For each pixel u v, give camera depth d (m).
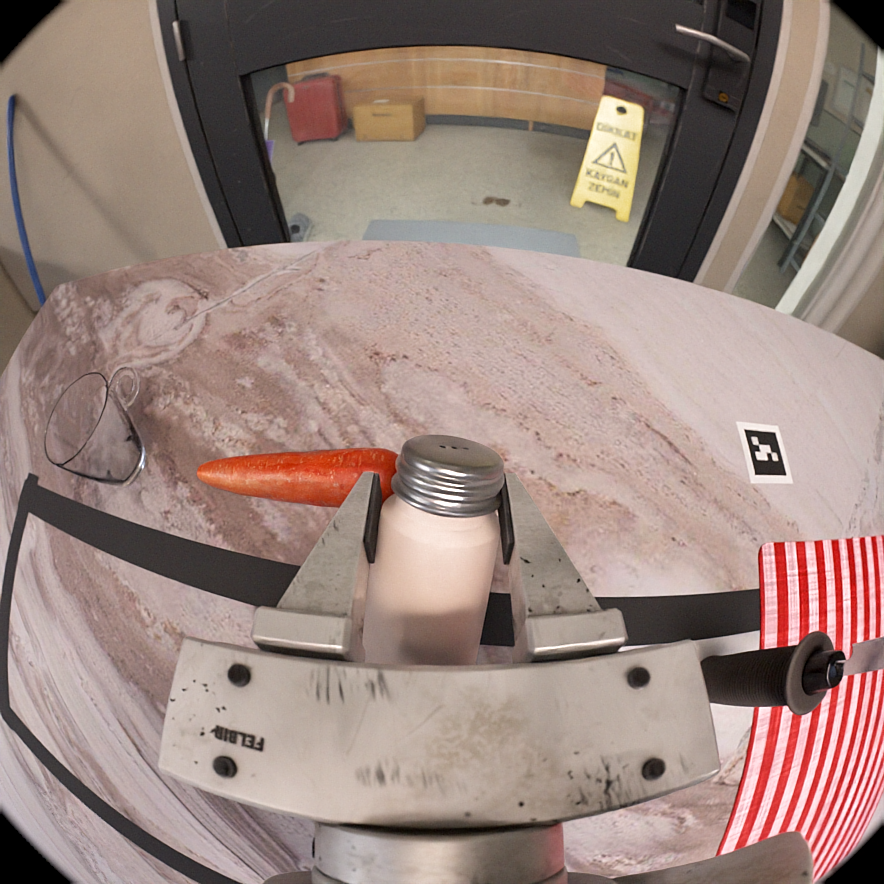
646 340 0.346
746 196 0.496
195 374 0.331
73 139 0.385
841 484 0.270
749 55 0.243
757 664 0.149
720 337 0.353
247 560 0.252
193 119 0.457
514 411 0.308
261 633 0.097
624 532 0.262
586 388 0.319
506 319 0.354
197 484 0.279
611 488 0.278
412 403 0.312
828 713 0.162
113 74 0.292
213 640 0.223
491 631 0.233
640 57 0.342
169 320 0.370
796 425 0.303
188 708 0.070
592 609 0.109
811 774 0.133
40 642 0.193
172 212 0.644
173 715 0.067
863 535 0.241
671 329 0.355
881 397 0.327
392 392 0.317
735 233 0.574
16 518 0.250
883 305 0.531
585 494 0.276
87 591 0.228
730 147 0.425
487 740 0.072
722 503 0.269
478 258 0.397
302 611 0.105
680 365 0.333
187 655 0.081
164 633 0.221
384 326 0.351
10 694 0.147
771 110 0.321
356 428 0.302
